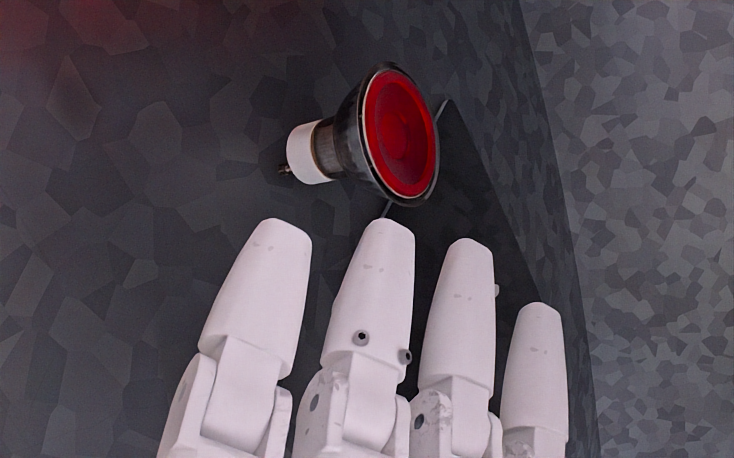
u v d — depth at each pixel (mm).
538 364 112
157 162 179
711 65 408
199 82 195
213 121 199
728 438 494
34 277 143
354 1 275
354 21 274
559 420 106
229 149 205
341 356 93
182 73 189
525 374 111
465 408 98
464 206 337
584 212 512
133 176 171
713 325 474
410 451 95
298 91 237
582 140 491
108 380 158
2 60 137
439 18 348
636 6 426
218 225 198
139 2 175
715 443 504
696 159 441
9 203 138
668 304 493
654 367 519
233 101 208
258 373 79
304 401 92
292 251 91
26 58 143
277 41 229
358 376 89
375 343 92
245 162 210
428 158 208
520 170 431
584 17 453
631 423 551
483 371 103
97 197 161
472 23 388
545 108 499
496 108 405
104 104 164
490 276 117
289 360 83
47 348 143
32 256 143
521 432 106
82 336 153
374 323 94
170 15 186
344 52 265
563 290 494
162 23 183
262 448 73
